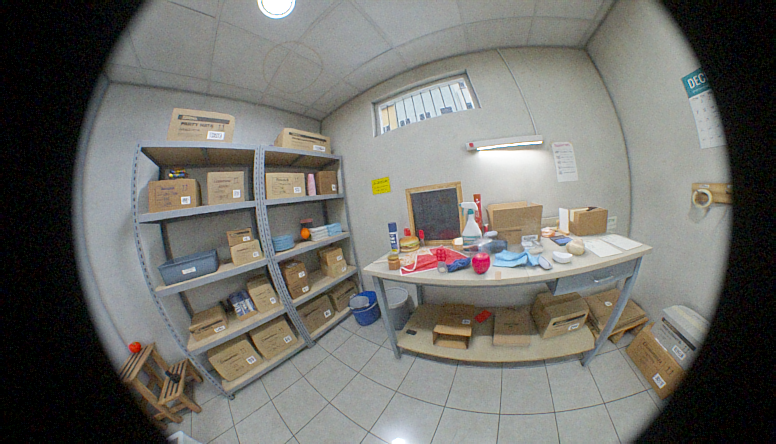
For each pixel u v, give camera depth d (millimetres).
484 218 984
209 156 471
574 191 615
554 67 467
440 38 672
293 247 1049
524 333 532
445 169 1077
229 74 368
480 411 241
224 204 508
